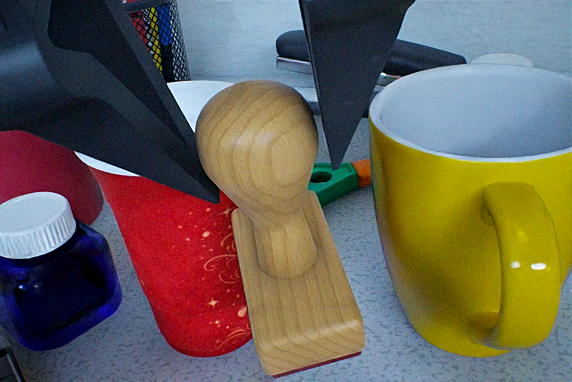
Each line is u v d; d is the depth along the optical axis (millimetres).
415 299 274
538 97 281
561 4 515
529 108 286
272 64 589
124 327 322
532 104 284
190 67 607
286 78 578
